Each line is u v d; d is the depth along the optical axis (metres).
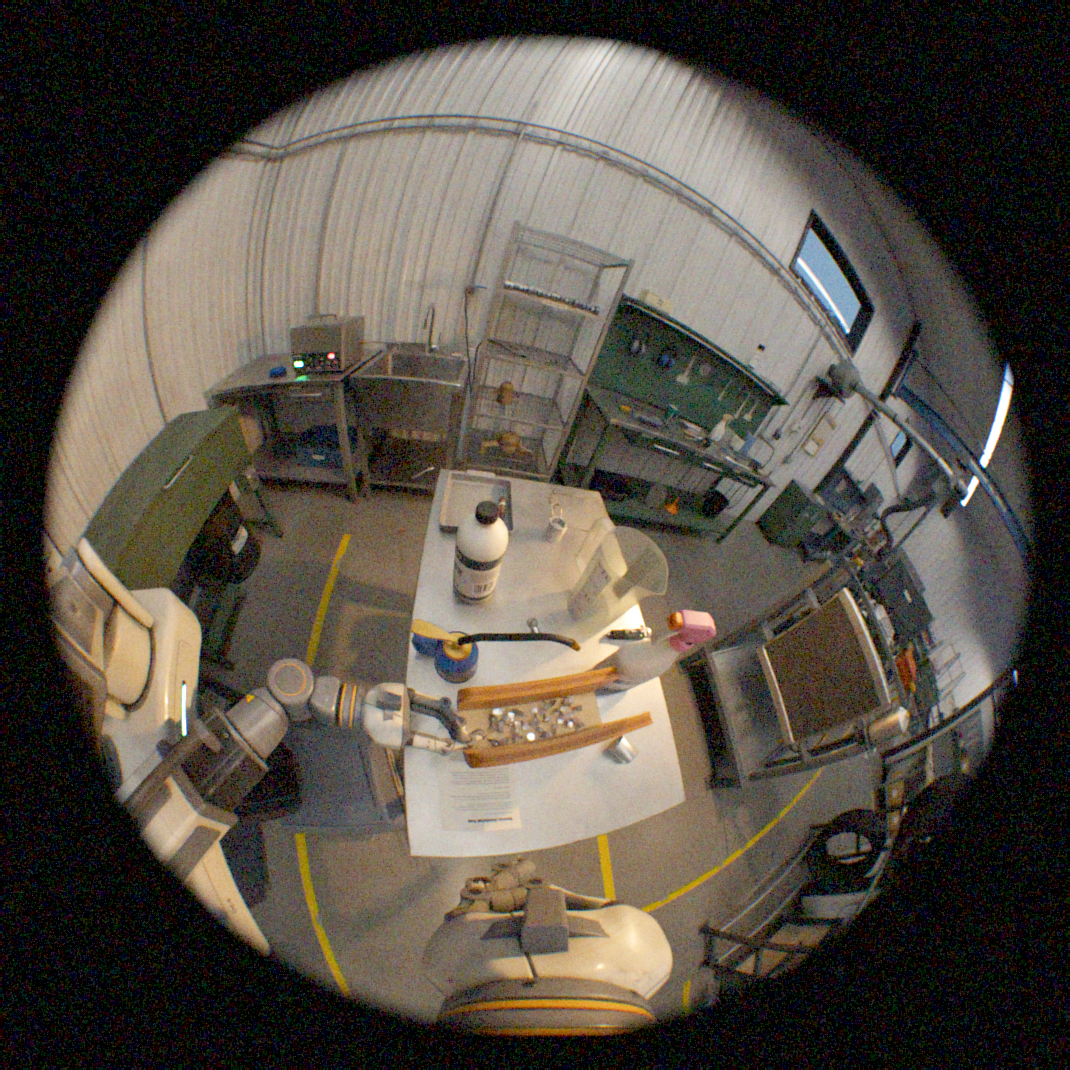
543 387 1.895
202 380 0.686
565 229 1.029
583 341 1.644
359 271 1.011
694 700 1.432
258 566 1.152
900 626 0.963
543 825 0.303
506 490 0.794
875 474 2.819
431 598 0.527
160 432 0.435
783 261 0.911
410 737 0.267
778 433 2.199
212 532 0.765
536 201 0.858
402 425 1.359
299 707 0.207
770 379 1.784
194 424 0.554
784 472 2.708
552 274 1.270
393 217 0.791
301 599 1.167
